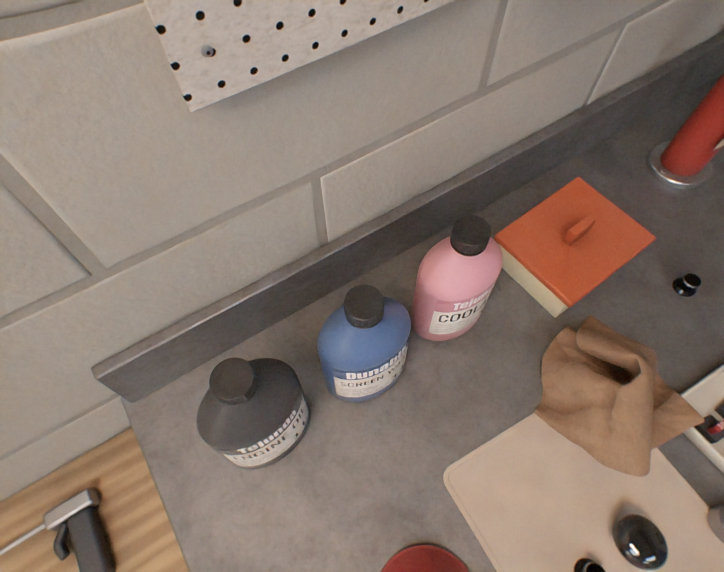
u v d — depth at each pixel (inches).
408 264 29.49
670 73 31.47
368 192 24.49
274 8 13.56
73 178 15.25
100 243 17.69
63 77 13.01
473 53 21.06
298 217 22.84
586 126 30.59
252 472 24.10
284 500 23.51
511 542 22.60
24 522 26.92
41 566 26.02
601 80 28.99
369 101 19.73
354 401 25.25
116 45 13.10
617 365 24.52
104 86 13.70
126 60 13.50
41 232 16.10
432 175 26.64
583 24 23.85
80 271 18.19
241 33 13.58
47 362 21.01
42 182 14.82
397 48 18.48
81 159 14.92
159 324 23.23
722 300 28.27
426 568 21.00
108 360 22.66
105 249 18.02
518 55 22.82
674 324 27.60
